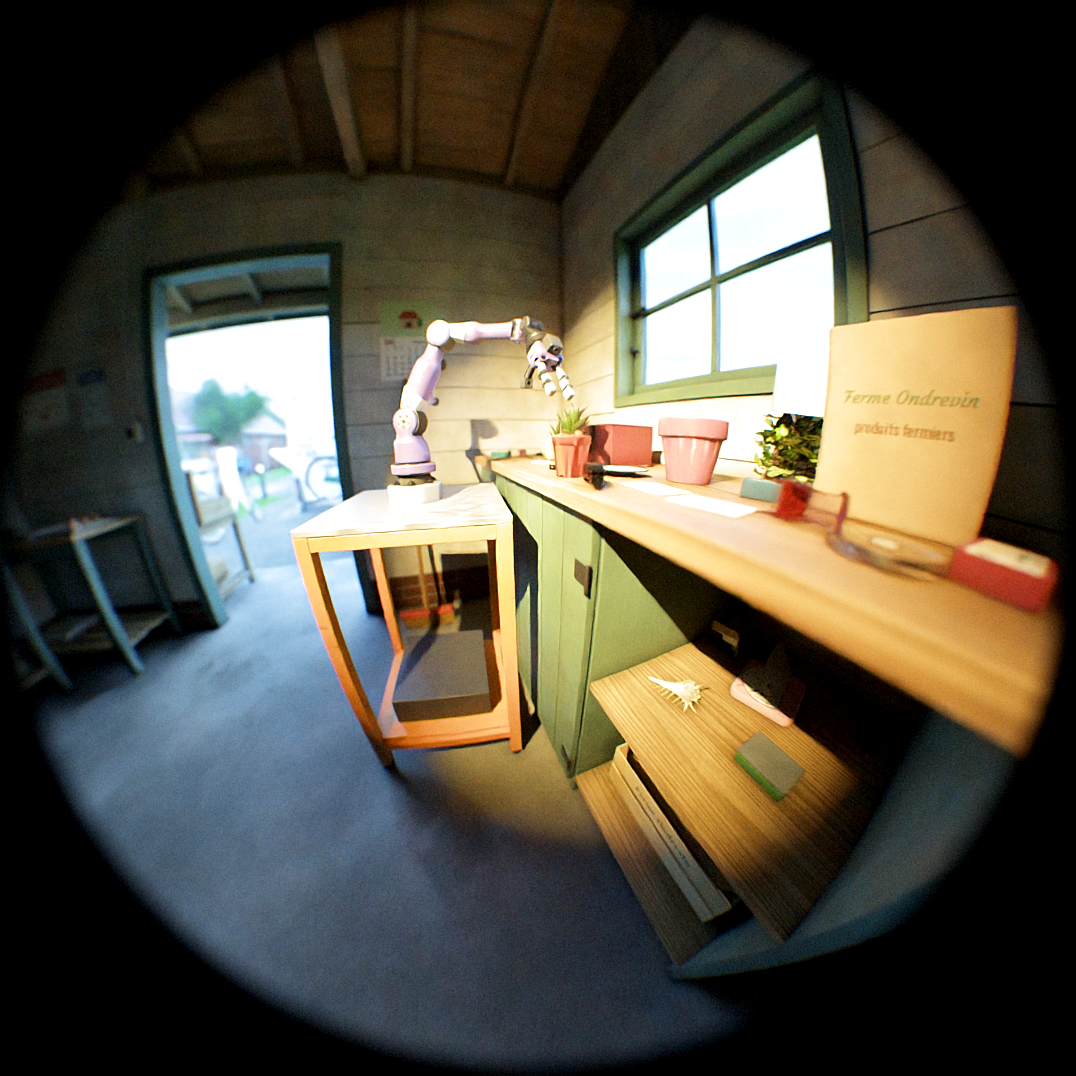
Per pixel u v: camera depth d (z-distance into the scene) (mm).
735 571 193
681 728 425
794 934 124
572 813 630
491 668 1021
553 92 719
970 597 93
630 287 996
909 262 228
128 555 926
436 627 1483
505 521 581
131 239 528
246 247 810
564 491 471
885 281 275
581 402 1438
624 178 787
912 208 186
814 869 178
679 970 238
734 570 194
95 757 394
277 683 974
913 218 192
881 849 127
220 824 426
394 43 431
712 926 293
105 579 875
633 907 395
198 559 1138
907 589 115
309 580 515
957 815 71
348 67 394
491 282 1303
